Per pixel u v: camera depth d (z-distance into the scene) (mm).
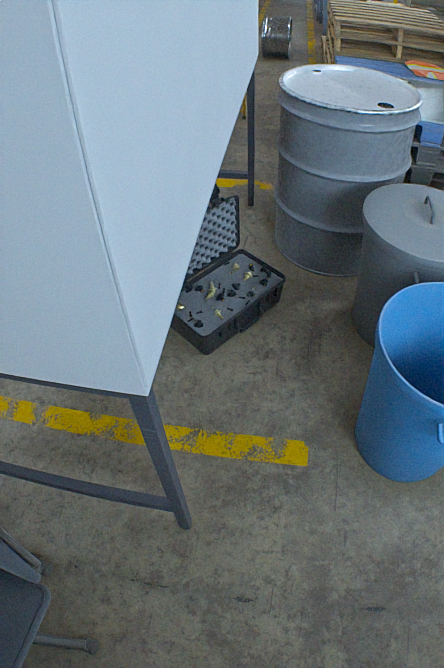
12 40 333
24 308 623
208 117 988
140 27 501
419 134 2273
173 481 1075
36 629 829
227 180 2826
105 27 407
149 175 626
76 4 339
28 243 524
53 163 432
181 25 674
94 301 585
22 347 702
